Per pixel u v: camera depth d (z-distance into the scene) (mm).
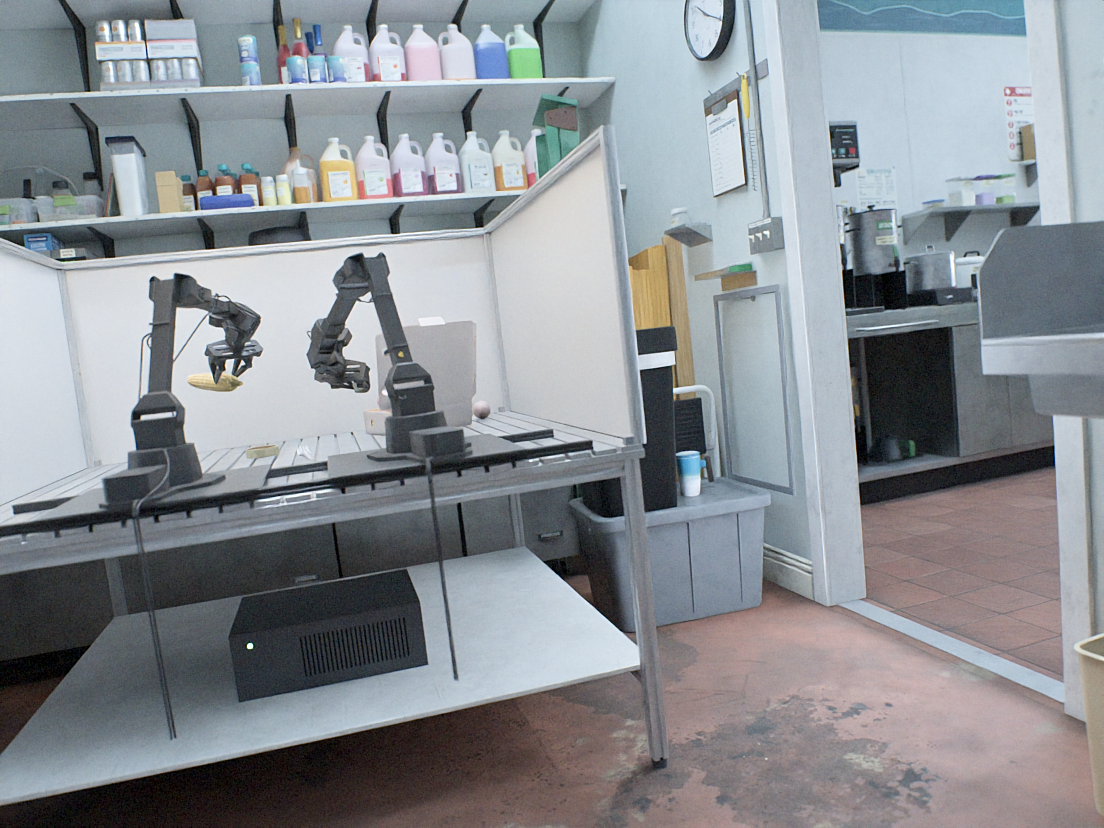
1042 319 1442
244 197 3239
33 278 2258
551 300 2204
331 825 1666
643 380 2517
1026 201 4589
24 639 2687
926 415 4154
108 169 3426
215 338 2632
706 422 3272
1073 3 1536
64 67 3352
